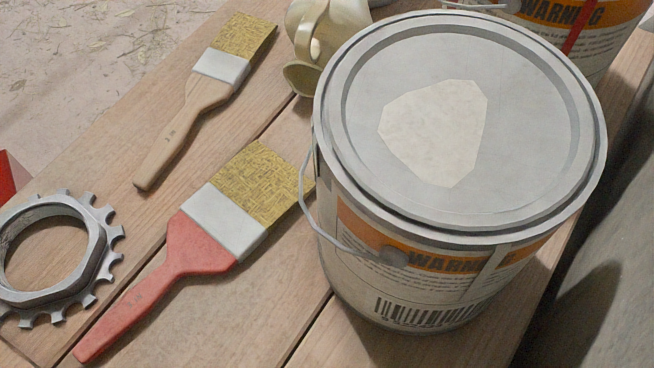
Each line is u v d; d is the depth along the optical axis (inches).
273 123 21.03
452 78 12.60
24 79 62.88
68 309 17.23
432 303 13.85
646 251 12.38
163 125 20.93
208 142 20.53
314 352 16.56
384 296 14.34
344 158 11.20
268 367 16.36
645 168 16.75
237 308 17.28
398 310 14.90
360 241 12.37
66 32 66.86
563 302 17.31
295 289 17.61
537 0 15.21
